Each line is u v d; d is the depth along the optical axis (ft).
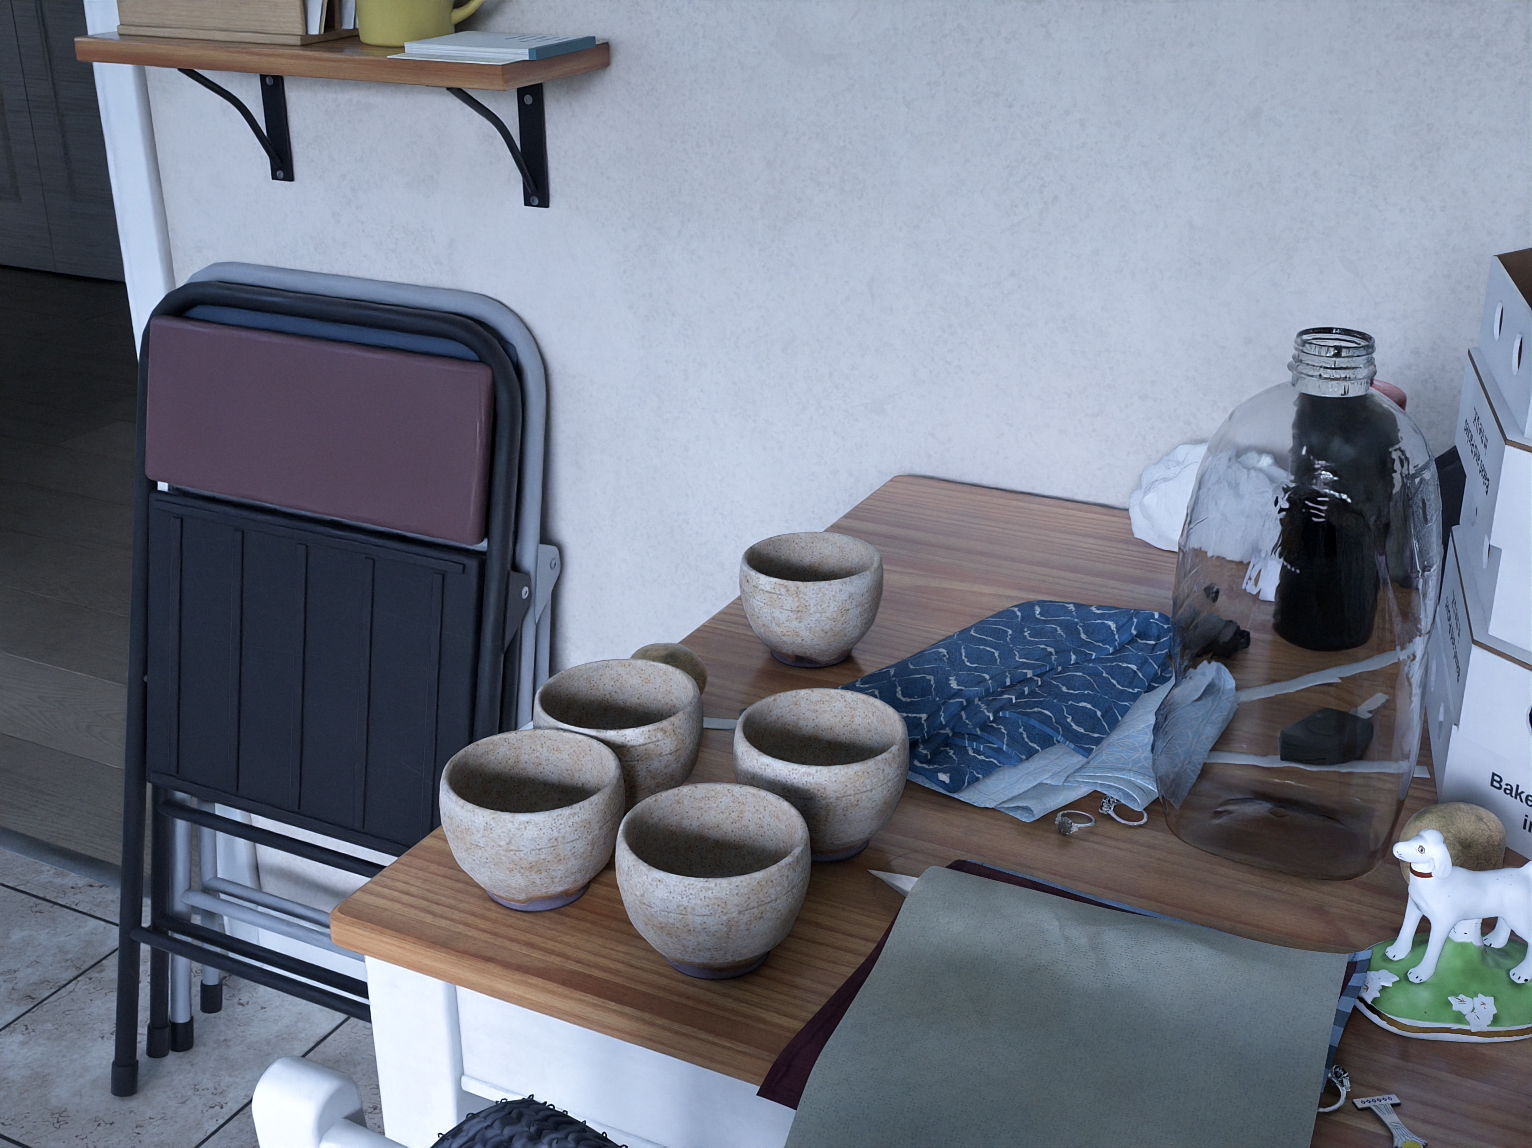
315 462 5.366
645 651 3.473
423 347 5.271
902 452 4.798
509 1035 2.878
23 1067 6.327
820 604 3.551
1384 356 4.125
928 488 4.634
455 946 2.798
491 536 5.150
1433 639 3.484
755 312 4.854
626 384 5.135
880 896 2.913
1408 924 2.641
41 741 8.538
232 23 4.825
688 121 4.742
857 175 4.573
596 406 5.212
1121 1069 2.494
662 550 5.287
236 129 5.468
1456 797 3.105
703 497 5.151
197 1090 6.203
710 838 2.854
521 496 5.246
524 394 5.176
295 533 5.451
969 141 4.403
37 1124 6.052
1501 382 3.033
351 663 5.449
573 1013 2.693
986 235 4.469
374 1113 6.085
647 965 2.747
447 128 5.107
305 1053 6.387
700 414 5.054
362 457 5.284
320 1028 6.511
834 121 4.549
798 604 3.553
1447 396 4.092
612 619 5.469
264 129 5.417
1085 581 4.074
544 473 5.390
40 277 17.002
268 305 5.413
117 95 5.570
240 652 5.644
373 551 5.325
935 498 4.567
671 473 5.173
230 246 5.649
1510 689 2.930
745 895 2.586
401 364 5.179
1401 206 3.992
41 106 16.334
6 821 7.867
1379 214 4.020
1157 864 2.991
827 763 3.152
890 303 4.658
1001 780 3.219
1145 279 4.321
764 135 4.654
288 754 5.625
